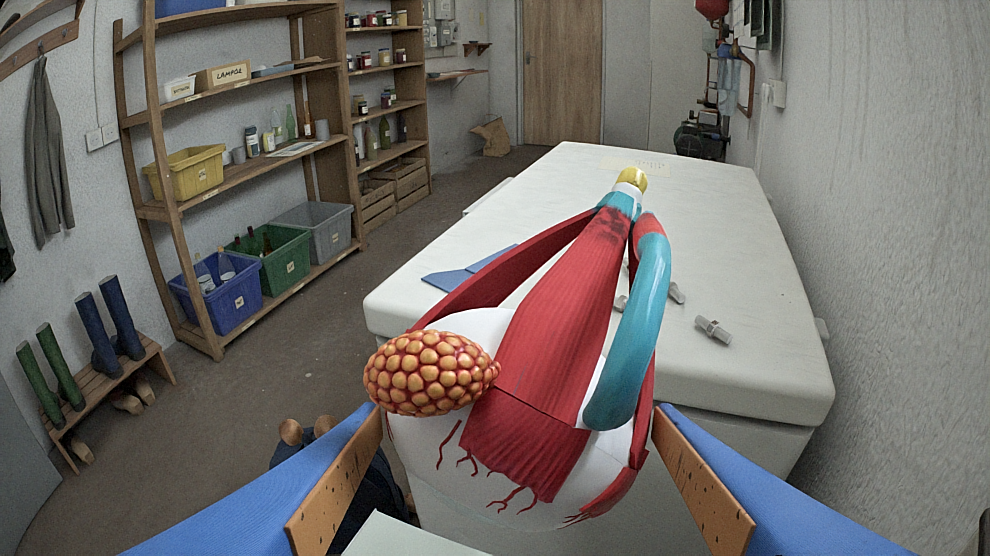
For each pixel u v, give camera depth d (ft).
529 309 0.365
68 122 3.709
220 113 6.433
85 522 3.094
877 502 1.170
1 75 1.895
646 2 12.562
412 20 9.862
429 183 11.895
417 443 0.359
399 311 1.989
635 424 0.386
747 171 3.982
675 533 2.028
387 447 4.808
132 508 3.543
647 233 0.352
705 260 2.319
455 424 0.339
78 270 4.436
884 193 1.628
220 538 0.183
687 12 10.569
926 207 1.190
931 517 0.737
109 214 4.842
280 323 6.910
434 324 0.422
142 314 5.701
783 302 1.937
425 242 9.407
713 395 1.585
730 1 8.578
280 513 0.221
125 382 5.408
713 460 0.288
